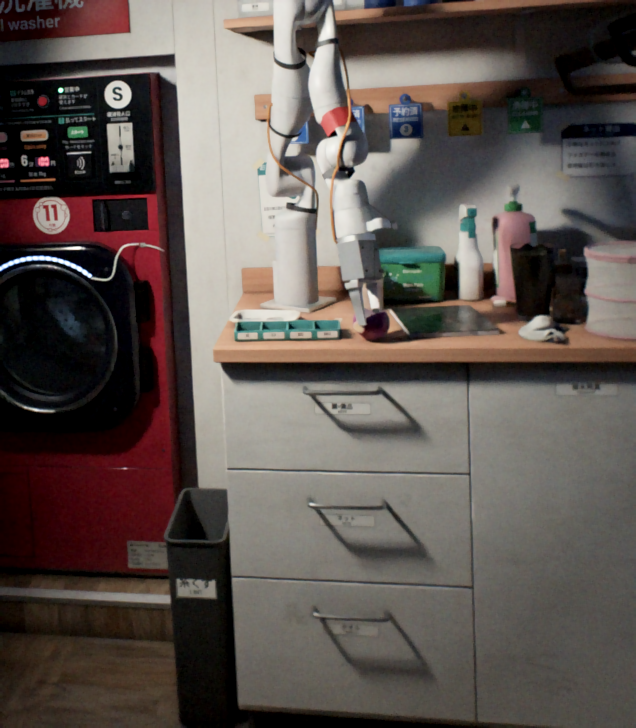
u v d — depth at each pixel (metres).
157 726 2.207
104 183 2.544
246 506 2.044
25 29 2.581
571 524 1.913
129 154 2.518
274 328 2.103
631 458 1.877
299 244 2.281
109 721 2.234
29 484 2.702
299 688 2.064
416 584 1.997
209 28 2.487
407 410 1.954
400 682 2.018
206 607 2.152
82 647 2.541
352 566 2.012
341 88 2.028
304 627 2.047
